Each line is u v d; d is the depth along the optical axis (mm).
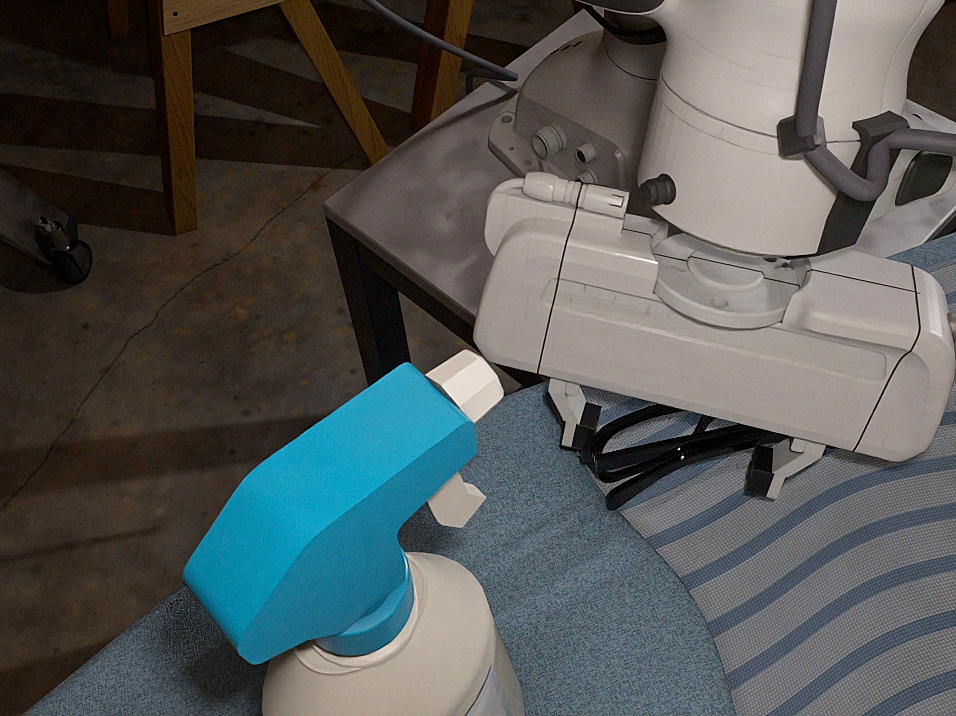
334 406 1641
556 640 491
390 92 2043
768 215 378
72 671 1424
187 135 1704
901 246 821
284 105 2037
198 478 1581
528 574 510
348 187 888
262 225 1863
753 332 441
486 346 478
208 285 1792
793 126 348
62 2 2249
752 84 357
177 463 1597
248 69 2101
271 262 1814
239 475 1580
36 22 2215
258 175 1934
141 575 1497
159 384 1681
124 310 1770
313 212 1875
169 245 1847
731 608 494
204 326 1743
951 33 2052
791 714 465
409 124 1982
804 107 335
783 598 495
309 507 246
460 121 926
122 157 1977
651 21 692
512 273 451
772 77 353
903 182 411
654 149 399
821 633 485
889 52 351
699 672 479
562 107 817
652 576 506
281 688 322
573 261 440
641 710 471
